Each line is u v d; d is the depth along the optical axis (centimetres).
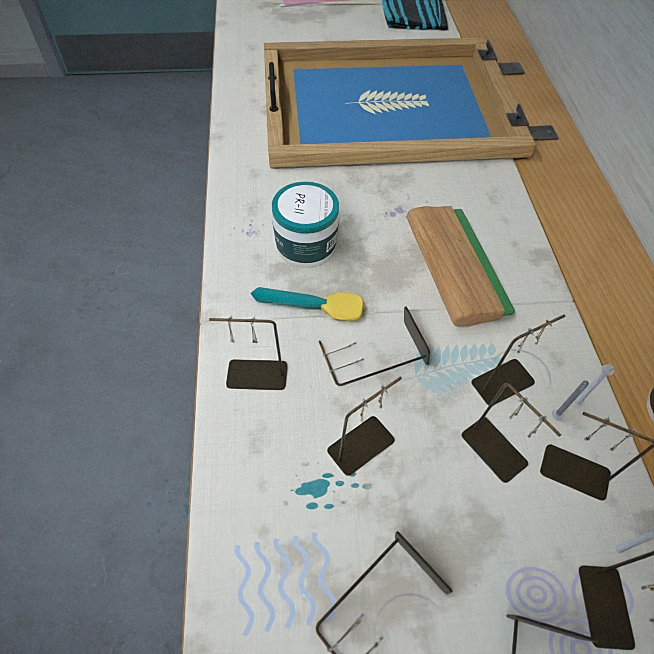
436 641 59.9
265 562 64.1
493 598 62.5
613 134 101.9
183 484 155.4
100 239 207.6
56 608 136.9
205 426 73.6
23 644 132.4
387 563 64.3
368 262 90.8
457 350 81.4
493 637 60.3
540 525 67.2
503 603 62.2
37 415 166.3
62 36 252.3
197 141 242.0
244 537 65.6
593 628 60.7
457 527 66.9
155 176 228.4
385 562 64.4
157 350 180.3
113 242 206.9
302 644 59.5
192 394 171.5
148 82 266.7
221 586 62.5
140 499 152.7
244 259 90.5
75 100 257.0
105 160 233.4
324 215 83.4
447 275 85.3
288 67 122.2
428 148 102.6
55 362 176.9
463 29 134.5
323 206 84.5
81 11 244.1
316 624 59.8
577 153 108.3
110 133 243.7
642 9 91.8
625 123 98.1
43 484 154.4
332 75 120.8
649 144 92.1
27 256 202.0
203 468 70.3
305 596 62.1
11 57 258.3
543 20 125.5
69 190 222.4
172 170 230.8
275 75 115.2
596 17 104.9
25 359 177.3
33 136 241.3
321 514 67.4
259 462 70.9
